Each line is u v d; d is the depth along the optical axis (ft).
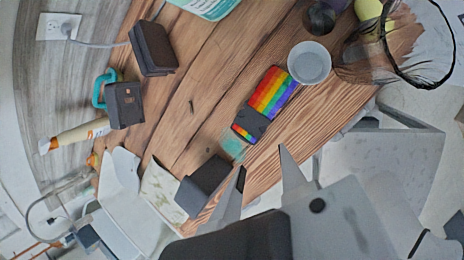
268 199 4.642
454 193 2.239
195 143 1.352
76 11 0.941
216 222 0.325
